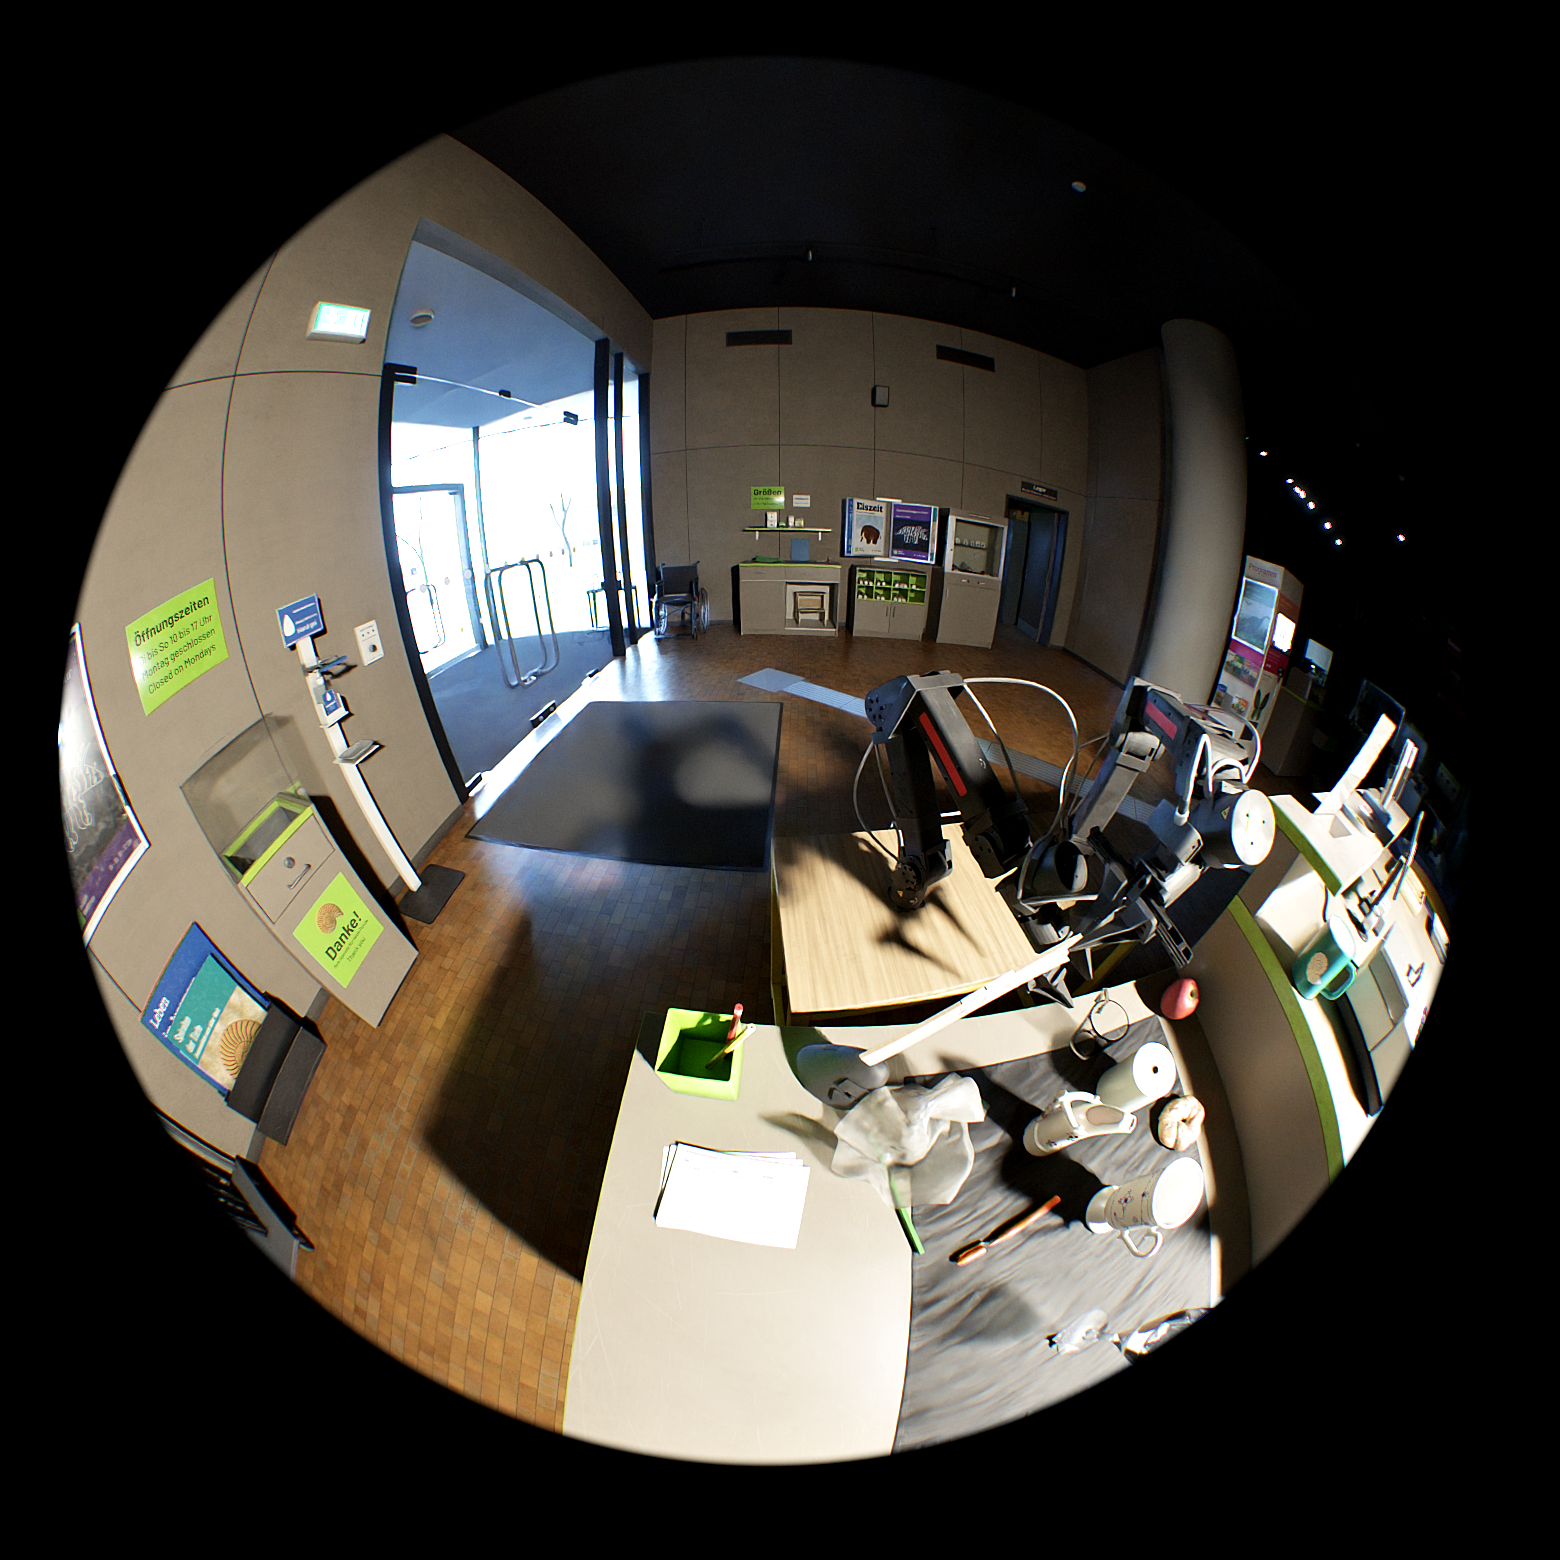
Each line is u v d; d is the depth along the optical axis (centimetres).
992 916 63.2
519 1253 35.2
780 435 406.7
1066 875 35.6
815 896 69.9
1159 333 110.5
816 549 484.8
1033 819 85.2
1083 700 343.0
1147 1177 12.3
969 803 47.4
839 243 140.8
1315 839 18.4
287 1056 43.3
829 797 213.6
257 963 51.1
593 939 136.5
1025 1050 38.4
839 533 470.9
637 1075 39.0
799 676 367.0
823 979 55.7
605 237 127.4
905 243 145.4
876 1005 52.3
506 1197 50.2
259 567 52.9
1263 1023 17.7
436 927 129.1
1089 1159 21.8
